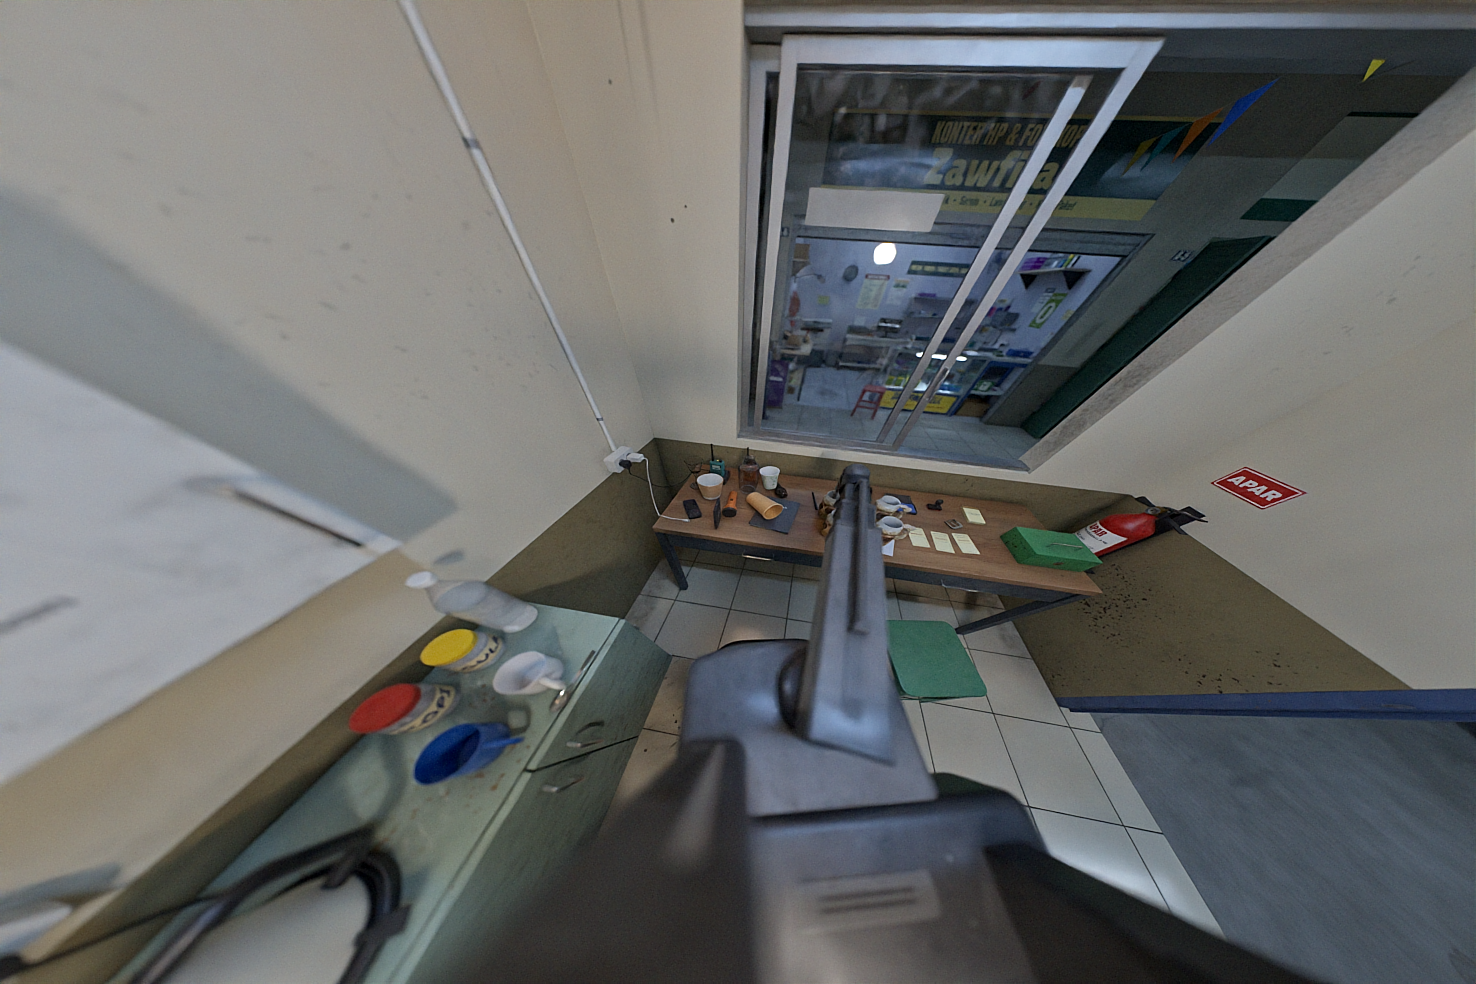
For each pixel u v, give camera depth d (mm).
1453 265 553
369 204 371
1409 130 498
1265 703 731
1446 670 551
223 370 303
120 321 254
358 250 371
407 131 388
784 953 263
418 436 472
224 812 369
